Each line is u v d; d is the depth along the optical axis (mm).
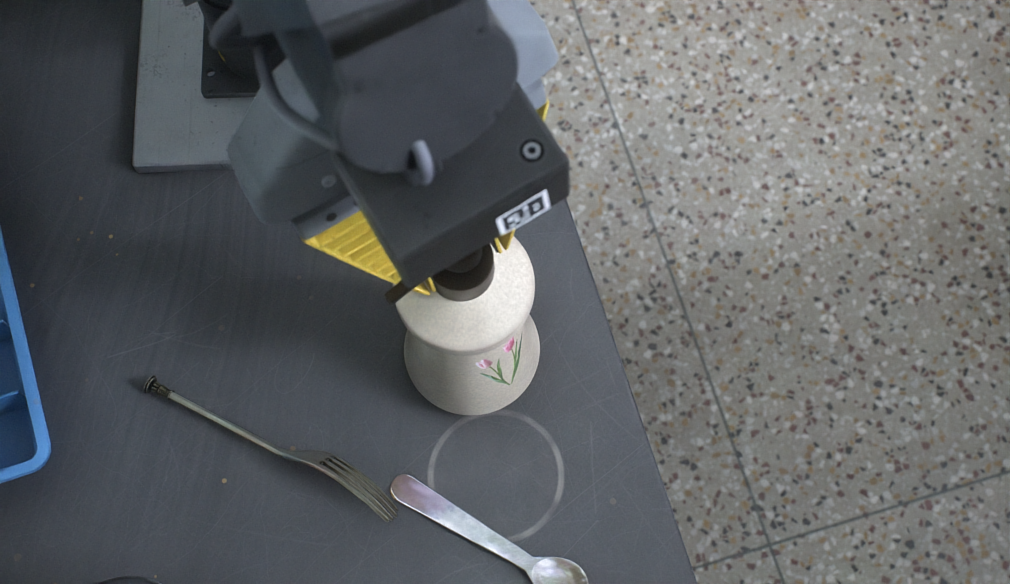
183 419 764
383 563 736
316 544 740
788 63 1780
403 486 748
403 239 449
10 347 775
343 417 763
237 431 752
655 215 1710
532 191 458
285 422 763
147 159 804
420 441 758
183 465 755
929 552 1569
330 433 760
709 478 1599
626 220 1708
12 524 745
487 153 456
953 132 1746
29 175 814
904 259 1688
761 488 1594
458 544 739
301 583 733
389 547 739
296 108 498
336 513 745
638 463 754
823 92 1766
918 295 1673
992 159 1733
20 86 834
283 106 432
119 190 810
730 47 1789
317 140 424
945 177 1725
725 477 1599
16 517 746
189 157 804
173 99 817
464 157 456
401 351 776
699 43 1791
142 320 783
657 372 1642
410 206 452
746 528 1579
